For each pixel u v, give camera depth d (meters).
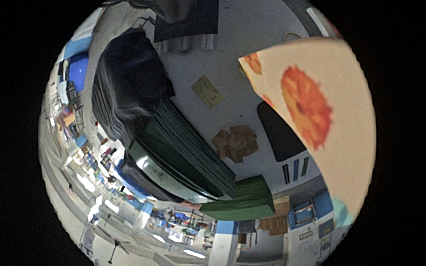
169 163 0.325
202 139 0.404
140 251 1.674
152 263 1.364
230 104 0.311
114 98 0.167
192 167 0.308
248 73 0.102
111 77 0.139
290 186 0.488
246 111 0.312
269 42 0.170
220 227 2.271
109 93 0.174
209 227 3.887
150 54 0.212
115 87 0.152
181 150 0.286
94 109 0.231
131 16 0.418
